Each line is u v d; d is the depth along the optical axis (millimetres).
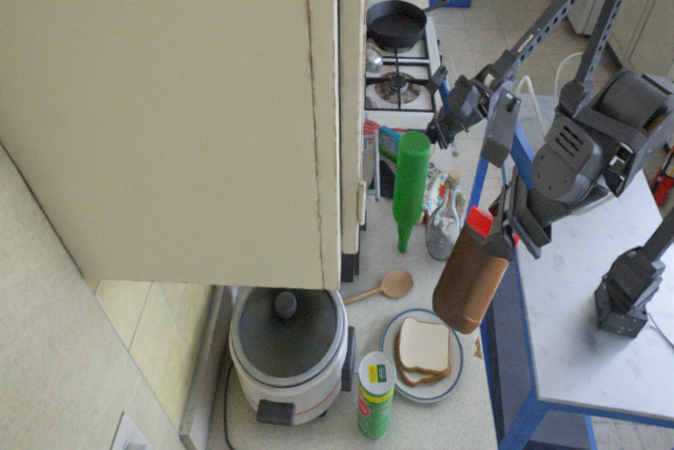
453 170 994
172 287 737
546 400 995
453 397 928
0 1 302
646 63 2915
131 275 491
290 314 800
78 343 493
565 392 994
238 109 349
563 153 500
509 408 1524
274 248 453
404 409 913
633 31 3051
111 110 354
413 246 1161
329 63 322
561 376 1016
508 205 602
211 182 399
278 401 789
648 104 494
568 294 1145
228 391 932
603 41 1259
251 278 486
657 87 513
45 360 442
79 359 496
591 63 1290
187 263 474
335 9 302
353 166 415
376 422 819
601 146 497
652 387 1002
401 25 1799
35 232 424
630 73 521
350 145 399
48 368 447
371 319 1035
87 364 511
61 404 468
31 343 423
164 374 712
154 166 390
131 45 318
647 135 489
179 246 457
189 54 321
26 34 316
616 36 3265
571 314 1110
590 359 1040
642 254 954
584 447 1451
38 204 427
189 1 297
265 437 879
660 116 501
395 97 1574
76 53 324
